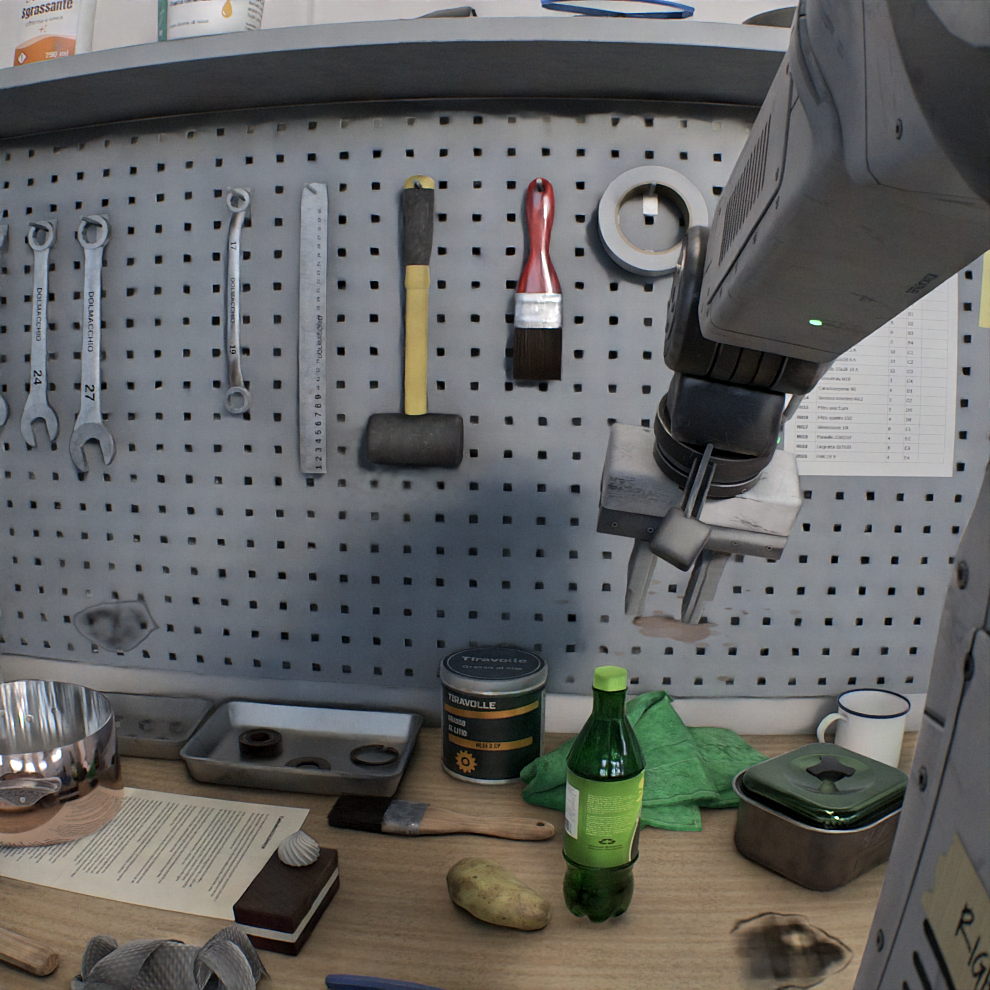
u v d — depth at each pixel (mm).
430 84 1020
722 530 576
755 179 326
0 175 1129
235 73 930
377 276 1121
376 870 887
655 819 974
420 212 1057
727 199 403
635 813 783
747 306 367
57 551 1209
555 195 1091
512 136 1082
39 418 1180
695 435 523
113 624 1220
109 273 1142
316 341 1114
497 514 1158
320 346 1114
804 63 220
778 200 279
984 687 125
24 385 1175
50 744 1032
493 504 1156
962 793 128
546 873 889
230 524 1184
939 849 134
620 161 1078
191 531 1190
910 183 184
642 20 826
